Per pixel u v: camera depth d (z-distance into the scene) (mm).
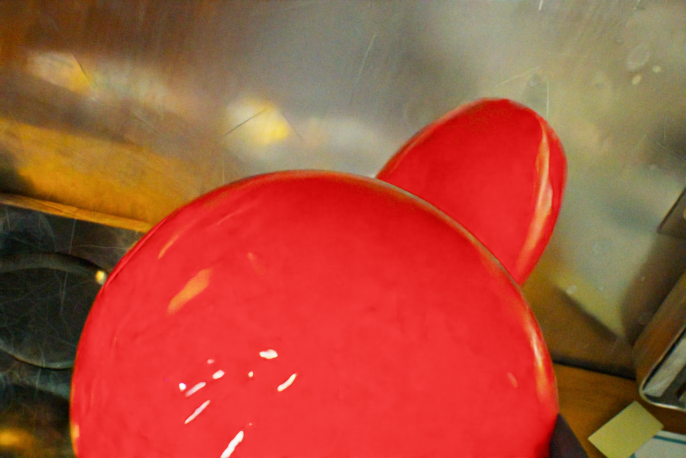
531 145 248
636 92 387
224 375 151
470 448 155
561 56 377
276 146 398
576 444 169
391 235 166
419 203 179
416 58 376
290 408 149
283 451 148
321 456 148
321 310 153
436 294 161
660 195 415
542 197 240
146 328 158
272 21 366
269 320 152
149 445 154
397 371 152
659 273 440
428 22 368
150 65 376
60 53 372
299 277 156
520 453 162
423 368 154
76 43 370
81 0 360
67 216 389
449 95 386
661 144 401
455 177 225
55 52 372
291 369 150
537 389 169
